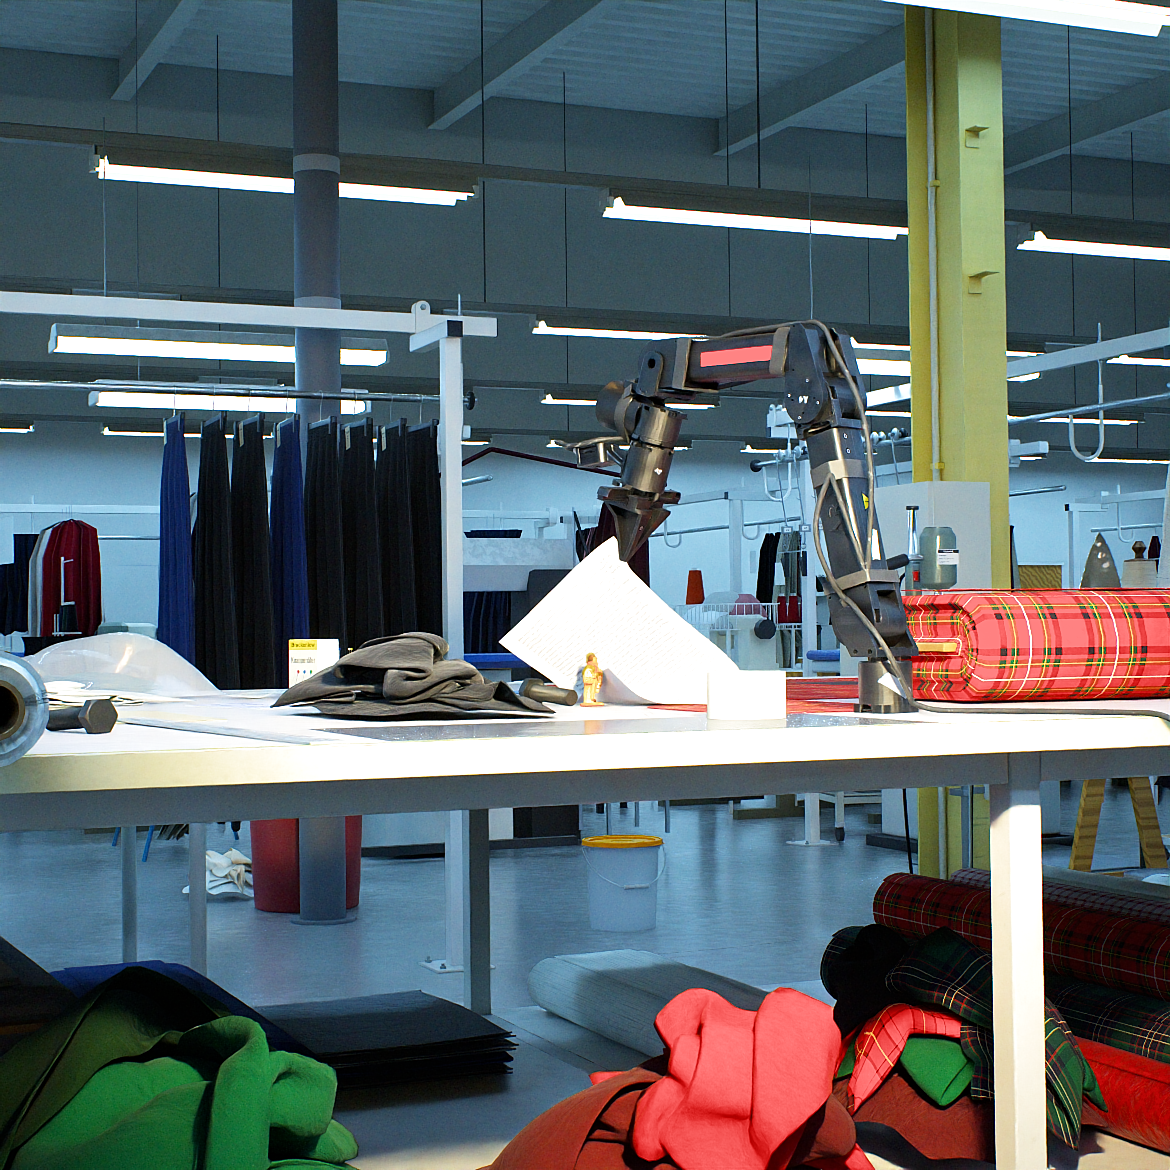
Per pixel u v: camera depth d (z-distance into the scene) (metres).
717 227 21.994
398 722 2.189
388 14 18.201
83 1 17.719
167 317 5.985
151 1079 2.013
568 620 2.624
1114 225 9.717
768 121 20.990
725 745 1.890
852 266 22.657
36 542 11.382
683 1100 2.117
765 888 7.747
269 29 18.676
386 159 8.264
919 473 6.412
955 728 1.991
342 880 6.993
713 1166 2.118
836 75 19.713
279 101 20.088
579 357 21.301
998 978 2.153
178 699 2.918
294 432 6.139
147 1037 2.096
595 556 2.588
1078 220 9.634
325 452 6.234
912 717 2.157
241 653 6.229
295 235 7.043
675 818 10.687
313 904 6.946
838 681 3.570
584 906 7.301
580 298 21.324
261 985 5.733
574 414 21.260
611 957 3.675
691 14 18.393
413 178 8.263
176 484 5.996
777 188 22.304
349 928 6.826
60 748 1.753
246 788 1.811
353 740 1.826
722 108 21.591
